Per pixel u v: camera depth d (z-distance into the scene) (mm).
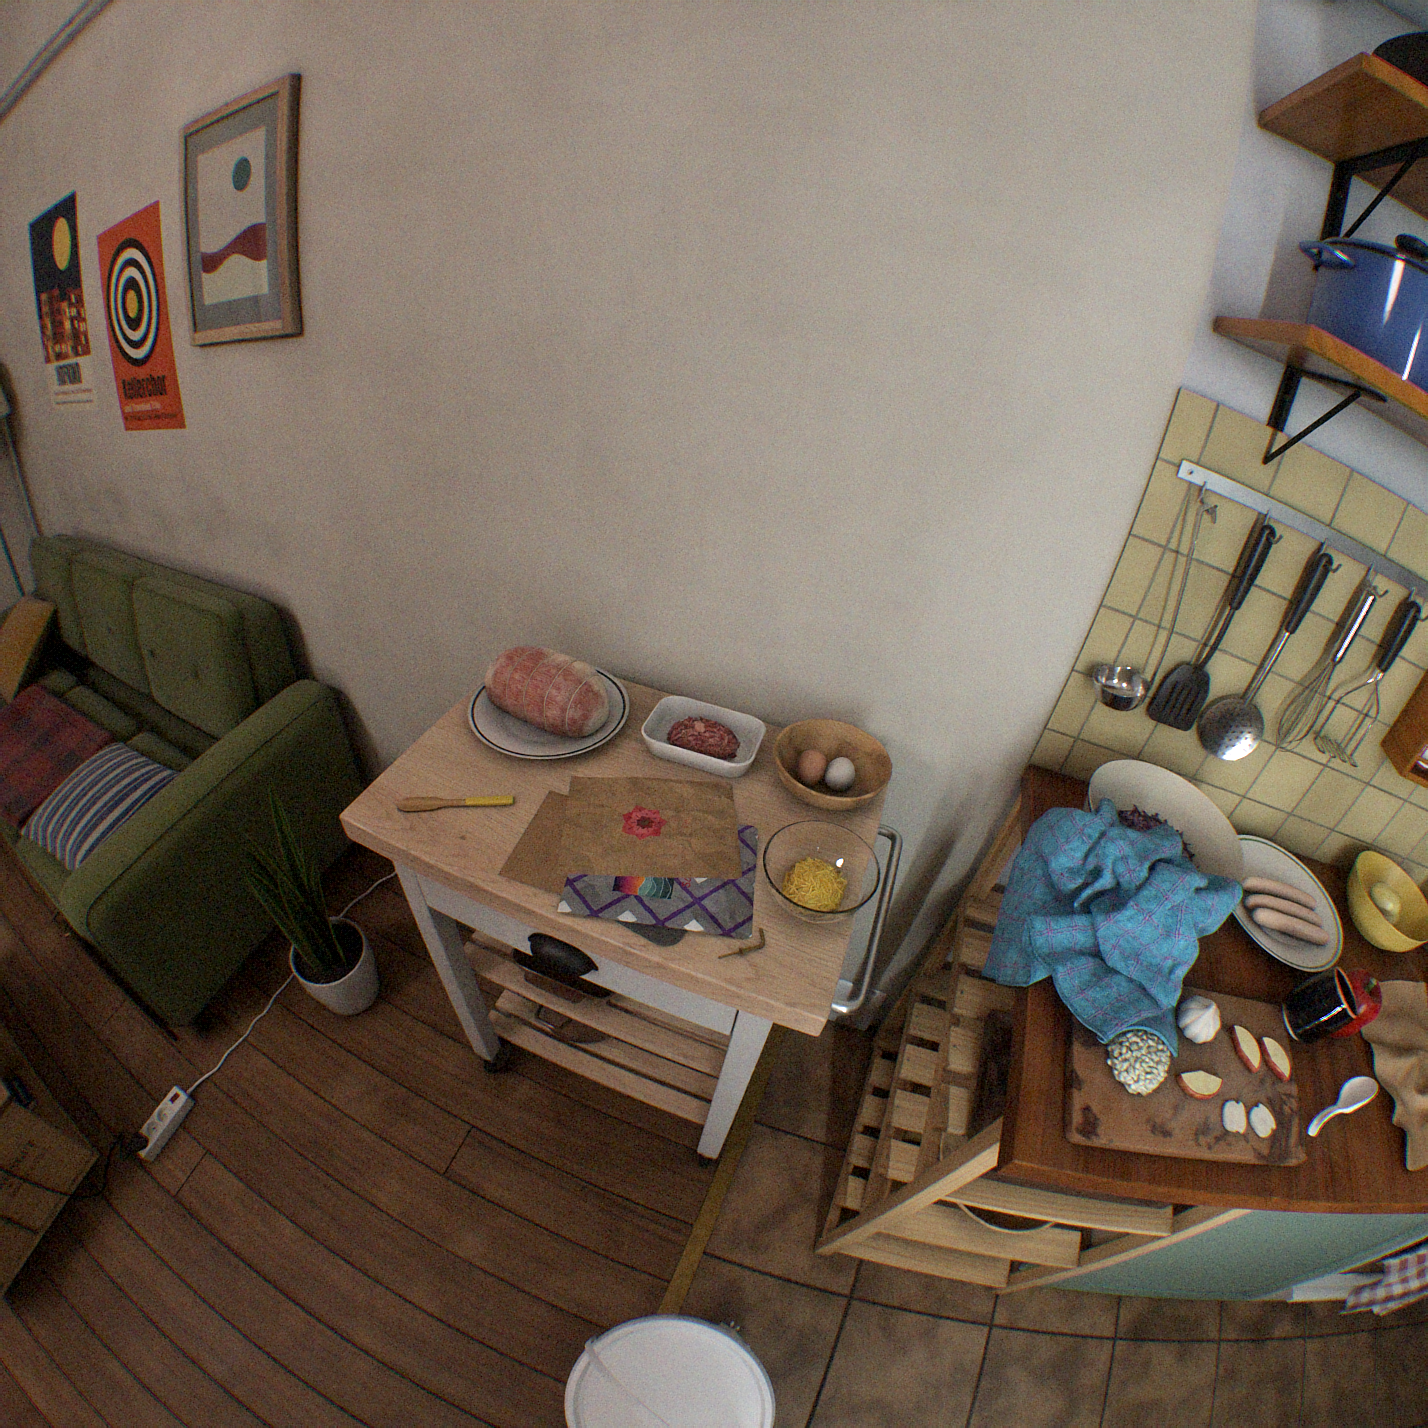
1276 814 848
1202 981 667
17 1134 662
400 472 1071
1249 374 557
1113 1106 528
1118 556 758
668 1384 687
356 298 882
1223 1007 616
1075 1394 813
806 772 907
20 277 1062
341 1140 1150
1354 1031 553
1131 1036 565
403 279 841
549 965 792
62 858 1001
